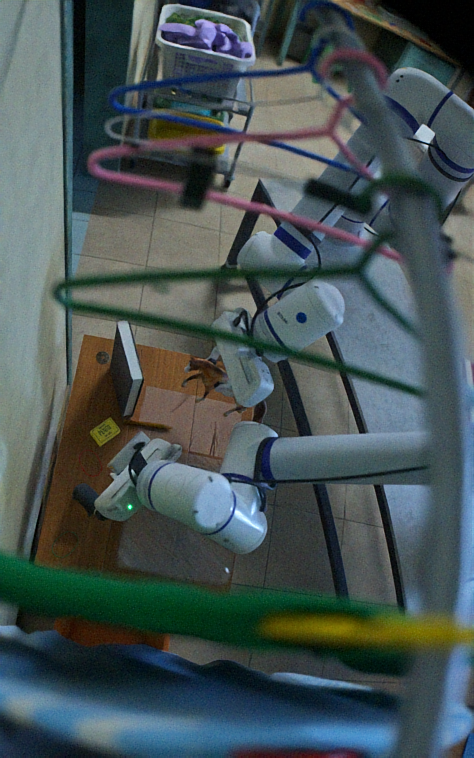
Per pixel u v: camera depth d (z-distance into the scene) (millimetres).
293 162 2197
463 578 150
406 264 199
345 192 302
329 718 294
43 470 1551
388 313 307
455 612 148
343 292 1322
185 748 241
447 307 177
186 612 264
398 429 1220
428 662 148
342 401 1864
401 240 203
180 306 1958
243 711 305
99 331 1931
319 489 1570
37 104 524
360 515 1756
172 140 392
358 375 404
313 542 1736
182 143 389
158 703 303
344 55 236
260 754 236
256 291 1745
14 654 401
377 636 165
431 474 172
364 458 741
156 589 278
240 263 982
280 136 346
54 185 767
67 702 282
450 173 707
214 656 1651
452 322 175
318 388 1876
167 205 2091
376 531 1741
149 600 271
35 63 457
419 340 189
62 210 903
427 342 182
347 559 1719
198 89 1623
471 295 2021
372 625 171
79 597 288
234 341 411
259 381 926
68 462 1242
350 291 1324
